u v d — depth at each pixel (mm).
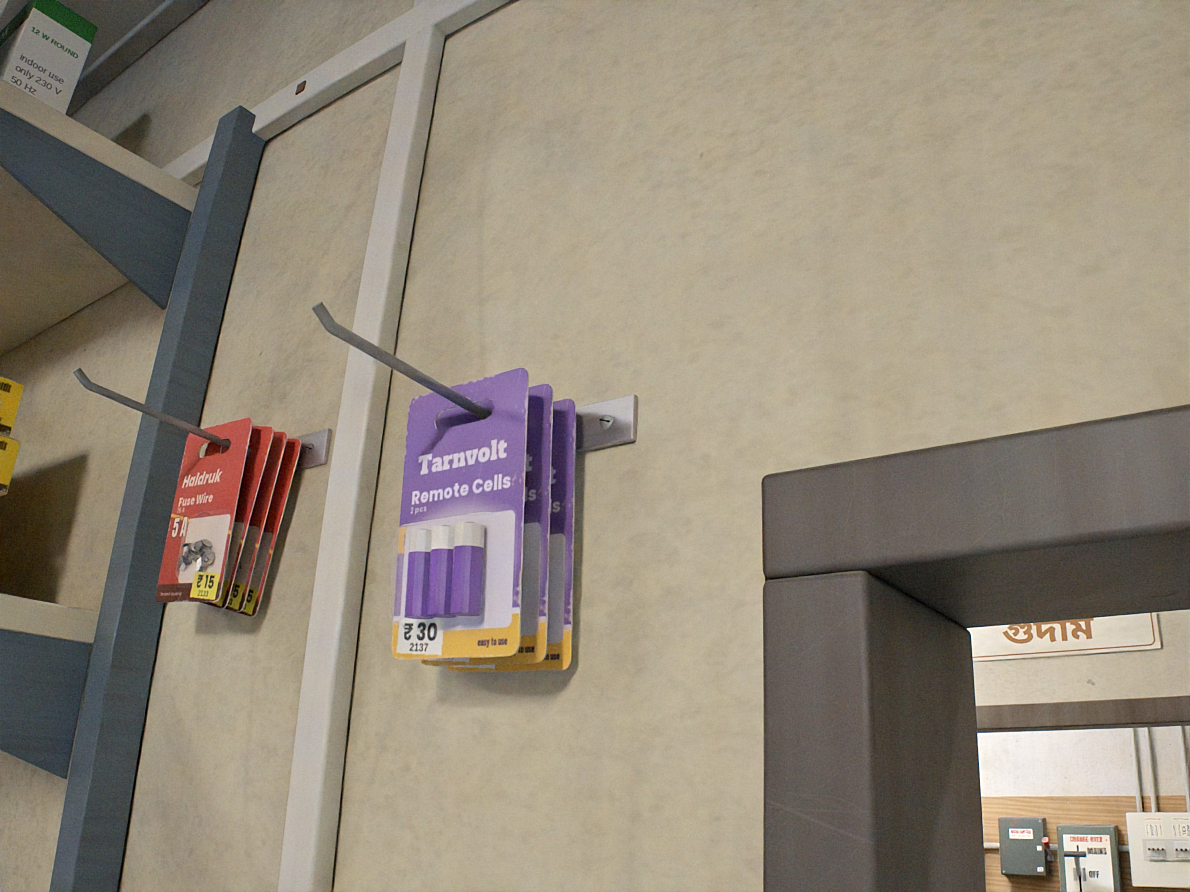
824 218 313
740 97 354
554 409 340
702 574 296
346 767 361
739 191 339
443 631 305
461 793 323
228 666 428
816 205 317
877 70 320
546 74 432
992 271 271
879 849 236
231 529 404
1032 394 253
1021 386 256
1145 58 263
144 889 414
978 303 271
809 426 291
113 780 434
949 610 327
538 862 296
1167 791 3555
